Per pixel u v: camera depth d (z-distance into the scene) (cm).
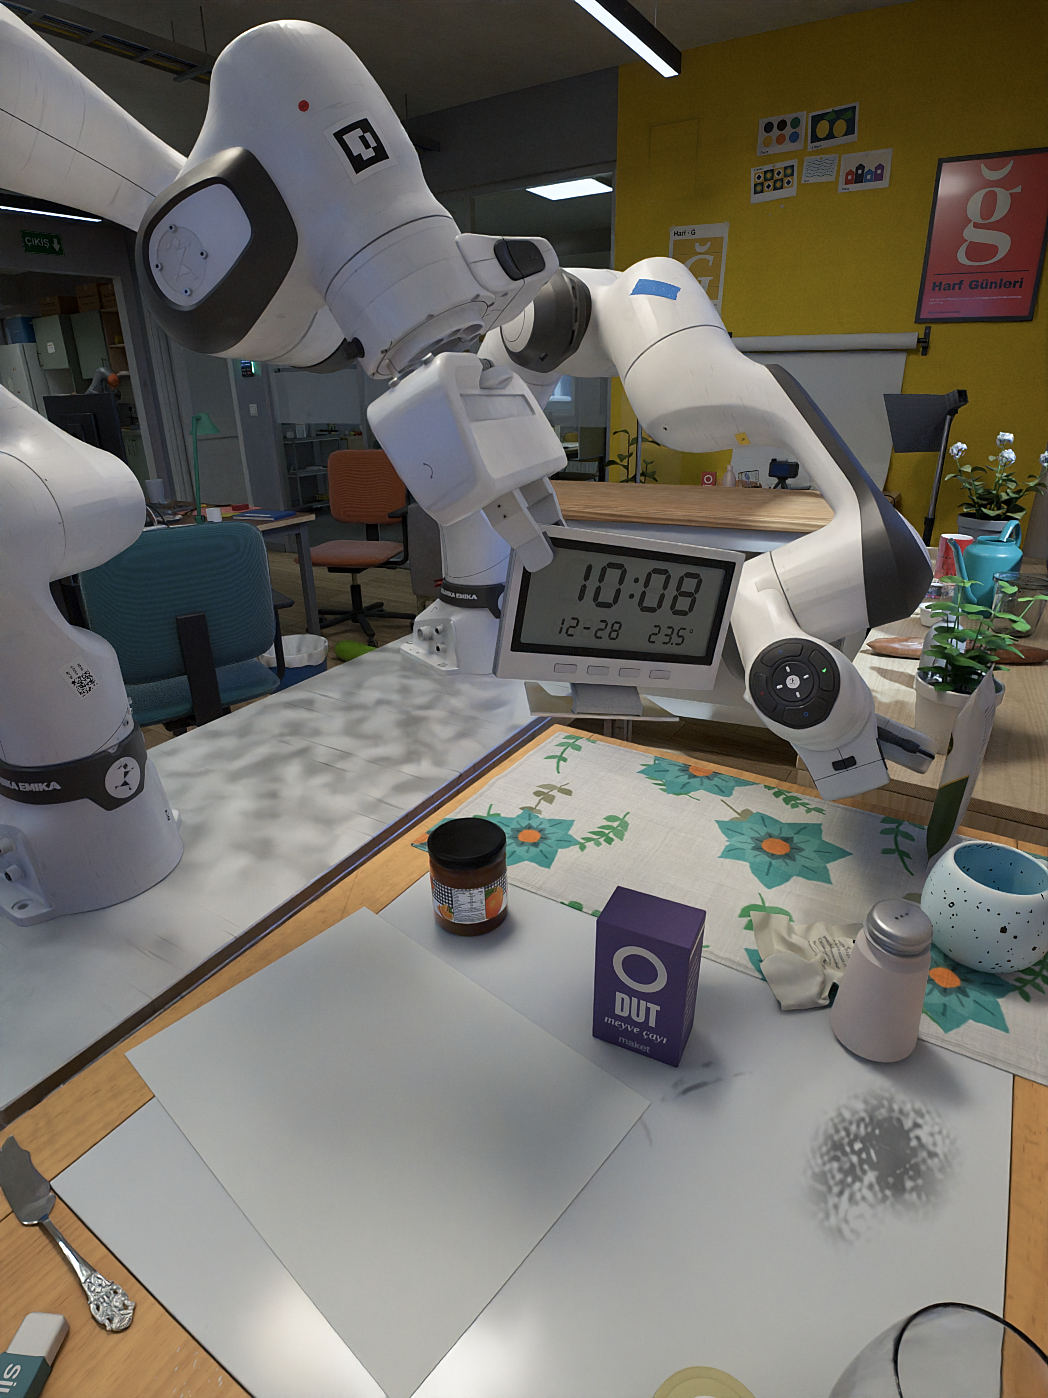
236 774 86.1
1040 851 69.3
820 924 58.5
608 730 132.2
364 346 40.0
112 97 356.1
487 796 80.5
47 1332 32.8
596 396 449.9
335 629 397.8
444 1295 35.6
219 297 38.8
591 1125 44.2
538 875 67.3
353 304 38.8
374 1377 32.3
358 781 84.3
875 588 57.6
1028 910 50.8
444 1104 45.7
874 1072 47.3
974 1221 38.2
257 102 36.0
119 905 64.1
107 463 61.5
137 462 745.7
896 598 57.6
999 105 271.7
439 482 35.2
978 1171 40.8
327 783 83.9
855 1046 47.9
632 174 353.2
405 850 71.5
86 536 58.1
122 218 49.7
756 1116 44.6
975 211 287.0
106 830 63.0
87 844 62.3
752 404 63.1
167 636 176.7
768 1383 31.9
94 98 44.8
